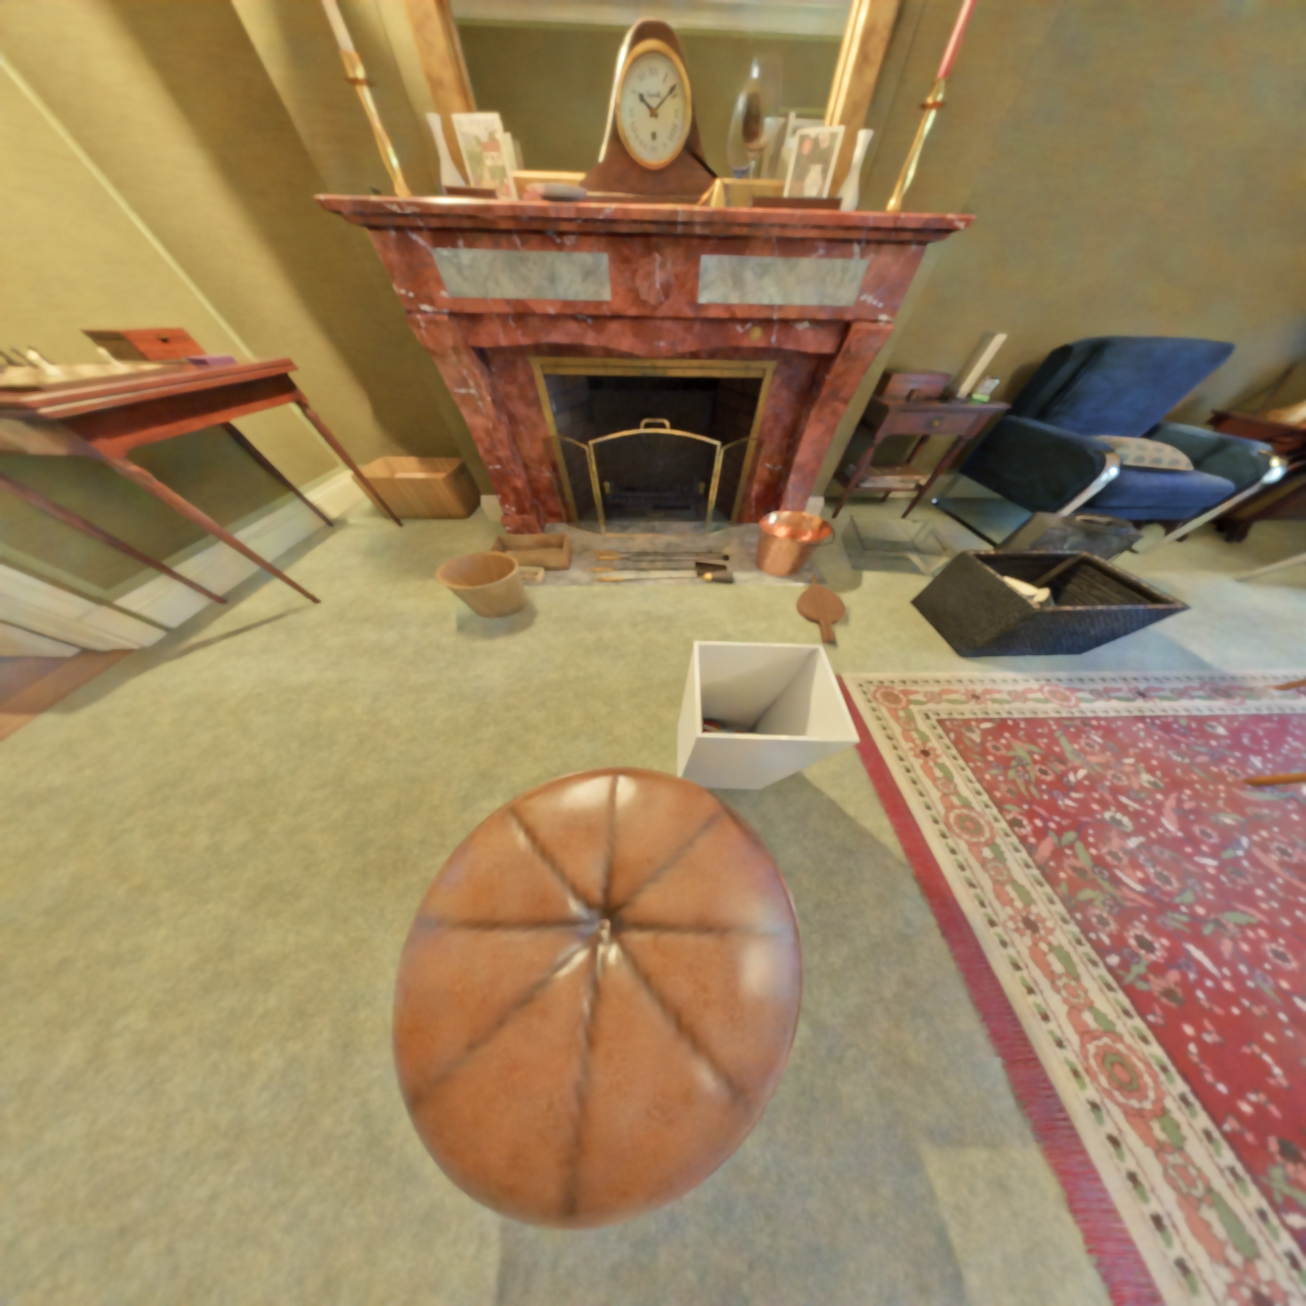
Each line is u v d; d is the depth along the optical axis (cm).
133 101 94.7
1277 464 126.7
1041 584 125.9
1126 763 87.8
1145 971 60.1
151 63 90.2
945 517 190.8
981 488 205.9
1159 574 152.7
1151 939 63.2
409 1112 29.5
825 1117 49.2
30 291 93.0
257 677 103.8
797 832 75.7
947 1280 41.1
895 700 100.6
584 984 33.6
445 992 32.8
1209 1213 44.0
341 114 79.8
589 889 39.0
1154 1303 40.0
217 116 96.9
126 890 66.5
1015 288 131.3
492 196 78.3
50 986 57.2
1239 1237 42.9
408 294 92.6
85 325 101.9
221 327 134.4
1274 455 127.2
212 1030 54.0
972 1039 54.6
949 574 116.0
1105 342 132.5
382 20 70.9
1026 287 131.2
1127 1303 40.1
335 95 77.7
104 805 77.3
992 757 88.3
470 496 181.8
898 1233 43.1
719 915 37.1
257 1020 54.9
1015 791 82.2
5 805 77.0
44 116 95.6
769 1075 30.7
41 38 87.1
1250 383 161.5
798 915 65.4
